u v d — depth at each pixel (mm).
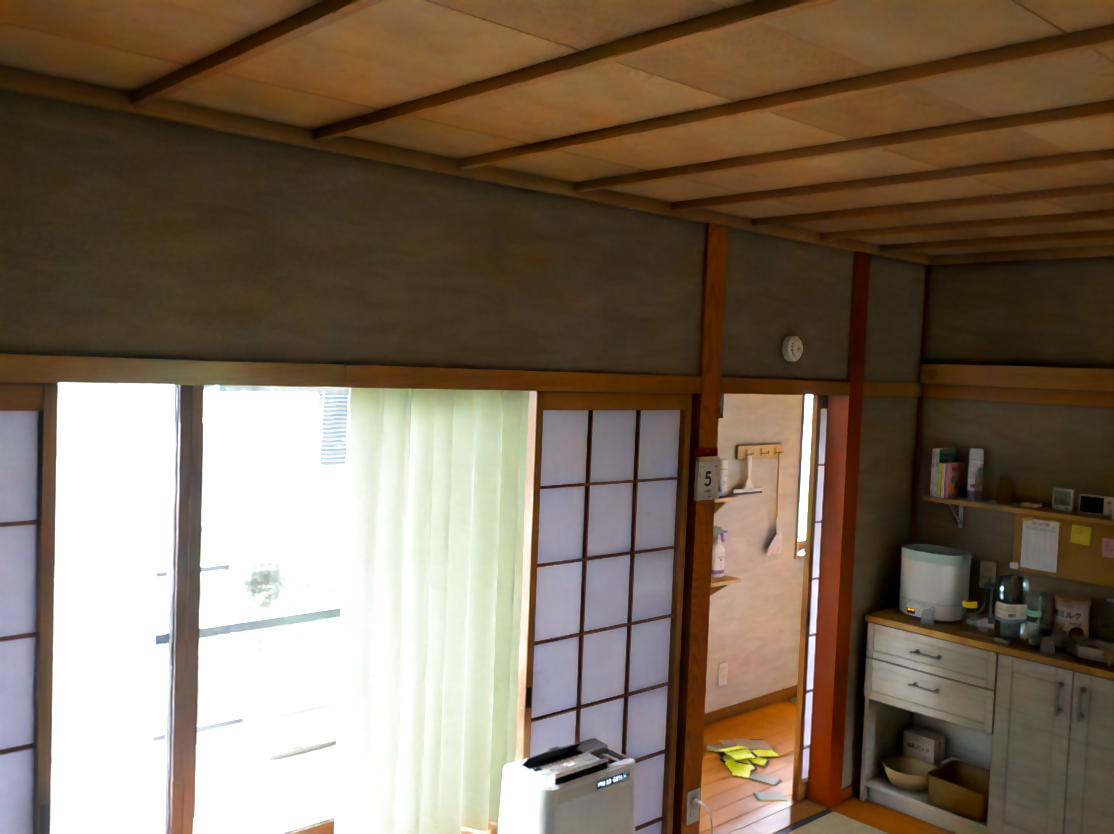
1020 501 4340
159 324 2335
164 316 2341
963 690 4072
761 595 5555
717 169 2707
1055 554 4209
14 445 2179
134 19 1734
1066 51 1627
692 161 2733
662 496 3583
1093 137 2291
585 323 3234
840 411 4286
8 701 2202
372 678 3580
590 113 2254
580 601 3345
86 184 2211
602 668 3434
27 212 2136
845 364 4247
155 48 1897
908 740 4574
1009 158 2543
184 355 2378
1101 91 1930
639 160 2748
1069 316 4190
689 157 2683
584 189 3088
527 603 3159
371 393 3541
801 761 4381
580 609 3344
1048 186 2884
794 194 3052
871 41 1695
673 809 3715
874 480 4457
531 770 3015
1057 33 1621
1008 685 3938
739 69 1884
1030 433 4308
